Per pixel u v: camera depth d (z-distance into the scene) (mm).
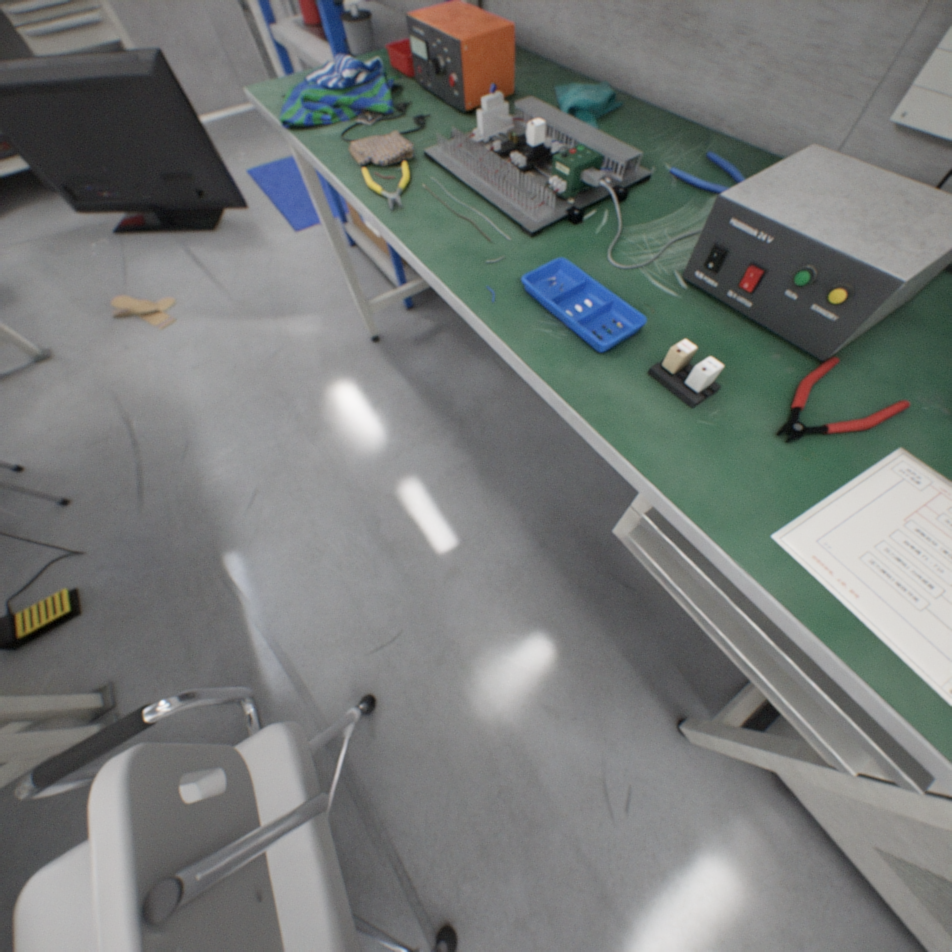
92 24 2124
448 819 966
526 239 693
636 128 872
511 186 755
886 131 666
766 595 384
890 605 373
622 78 964
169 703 571
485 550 1289
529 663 1119
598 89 940
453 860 931
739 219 506
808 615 372
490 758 1018
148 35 2648
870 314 449
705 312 580
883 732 402
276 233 2274
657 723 1040
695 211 708
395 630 1179
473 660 1129
